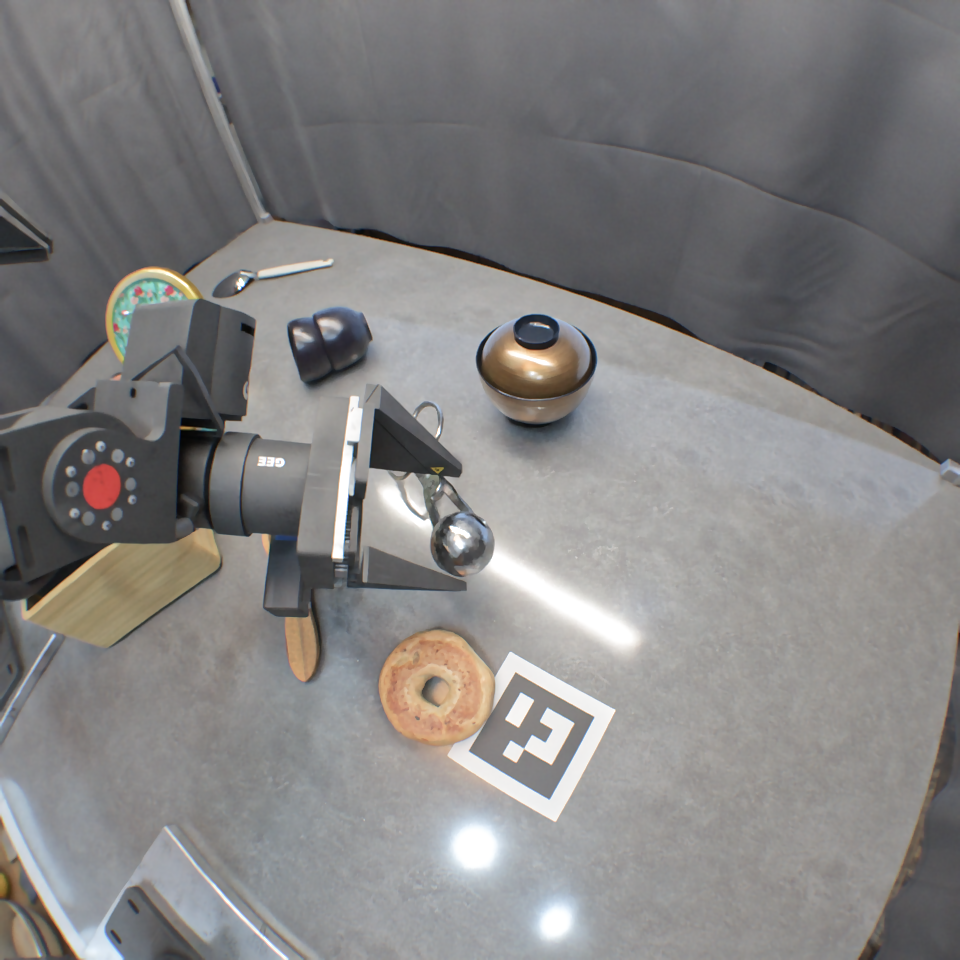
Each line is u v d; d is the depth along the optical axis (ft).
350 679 1.062
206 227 2.291
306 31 1.308
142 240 1.968
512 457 1.383
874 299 1.066
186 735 0.978
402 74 1.349
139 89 1.416
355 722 1.004
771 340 1.455
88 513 0.419
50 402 1.843
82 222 1.595
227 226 2.442
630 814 0.854
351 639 1.117
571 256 1.691
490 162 1.537
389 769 0.942
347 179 2.030
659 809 0.852
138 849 0.790
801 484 1.260
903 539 1.124
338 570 0.774
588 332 1.668
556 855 0.819
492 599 1.154
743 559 1.153
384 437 0.904
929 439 1.263
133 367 0.597
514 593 1.158
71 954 1.318
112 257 1.873
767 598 1.088
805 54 0.665
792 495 1.243
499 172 1.545
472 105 1.360
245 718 1.009
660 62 0.925
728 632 1.054
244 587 1.209
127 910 0.630
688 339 1.623
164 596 1.137
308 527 0.667
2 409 1.598
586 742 0.951
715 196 1.185
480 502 1.308
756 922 0.667
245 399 0.731
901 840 0.687
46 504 0.372
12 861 1.616
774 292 1.287
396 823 0.874
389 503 1.327
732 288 1.365
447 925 0.740
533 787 0.906
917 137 0.654
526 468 1.358
